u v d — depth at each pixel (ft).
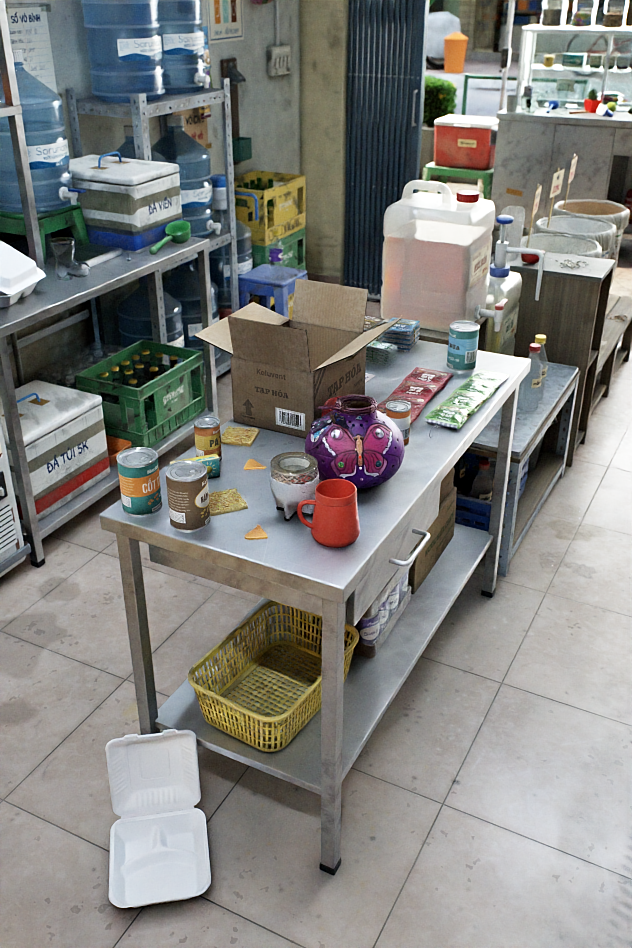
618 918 6.041
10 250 8.935
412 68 15.095
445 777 7.067
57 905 6.122
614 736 7.446
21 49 10.314
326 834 6.152
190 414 11.660
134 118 10.759
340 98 15.715
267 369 6.497
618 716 7.643
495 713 7.669
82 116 11.402
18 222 9.872
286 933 5.941
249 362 6.545
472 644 8.444
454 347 7.642
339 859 6.356
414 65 15.062
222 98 12.100
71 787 6.988
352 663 7.135
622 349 14.370
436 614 7.673
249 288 13.580
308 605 5.558
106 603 8.990
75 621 8.745
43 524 9.556
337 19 15.161
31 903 6.137
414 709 7.708
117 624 8.703
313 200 16.784
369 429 5.786
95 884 6.258
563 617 8.794
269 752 6.333
